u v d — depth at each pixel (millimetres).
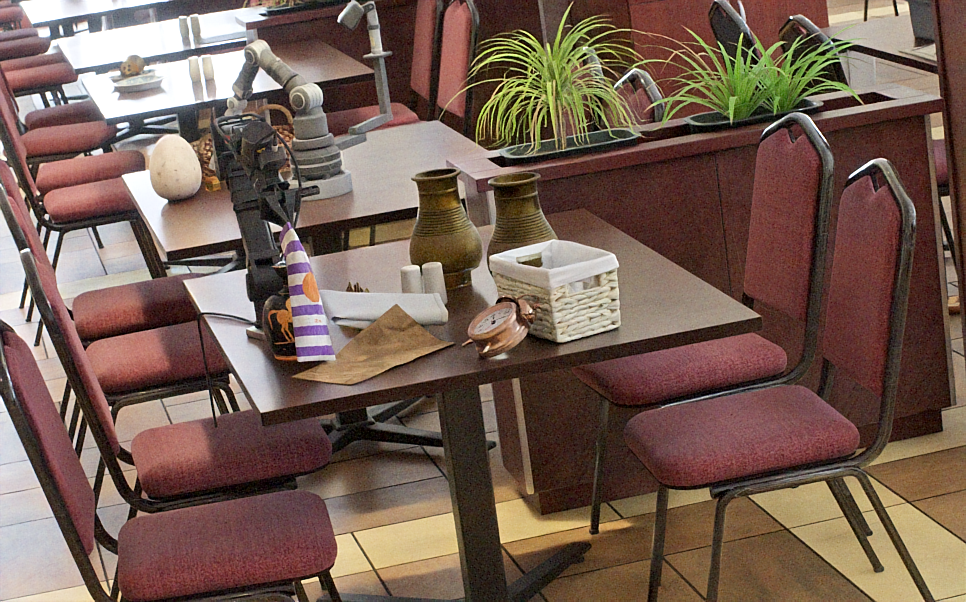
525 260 4718
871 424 6084
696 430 4822
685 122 6027
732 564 5421
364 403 4393
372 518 6088
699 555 5508
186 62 9469
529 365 4450
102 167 9036
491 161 5920
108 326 6604
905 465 5917
